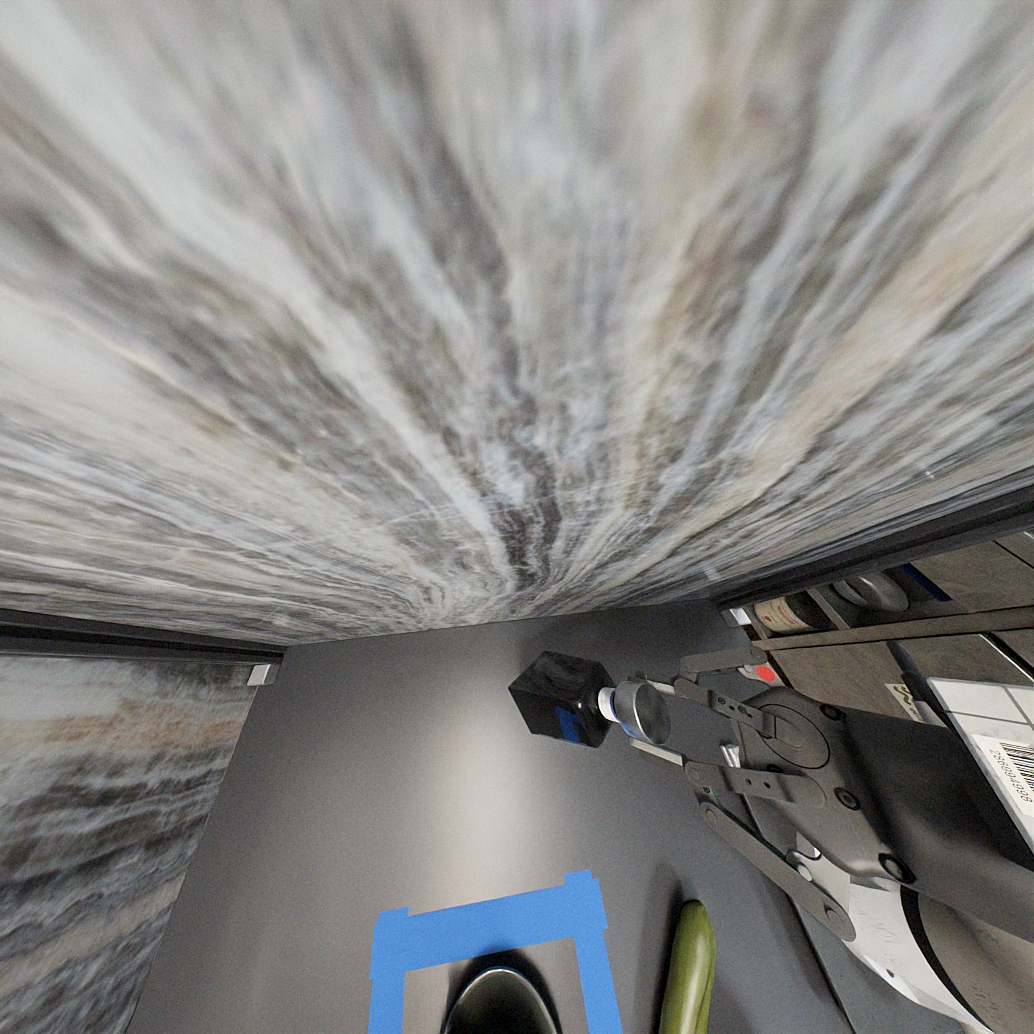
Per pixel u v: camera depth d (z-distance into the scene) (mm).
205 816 336
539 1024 251
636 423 108
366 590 251
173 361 71
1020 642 531
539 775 365
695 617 498
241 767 367
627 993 268
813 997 268
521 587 303
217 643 343
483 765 371
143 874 275
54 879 221
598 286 67
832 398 108
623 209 56
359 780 360
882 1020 248
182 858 309
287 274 59
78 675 243
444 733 391
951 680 103
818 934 276
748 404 106
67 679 237
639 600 460
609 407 100
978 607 573
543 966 277
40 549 137
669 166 52
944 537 252
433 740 387
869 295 76
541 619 493
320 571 201
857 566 312
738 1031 257
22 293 57
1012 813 85
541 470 127
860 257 68
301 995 266
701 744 386
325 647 461
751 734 168
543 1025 250
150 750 289
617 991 269
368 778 362
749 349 86
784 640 974
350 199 51
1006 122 52
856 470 160
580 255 62
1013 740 89
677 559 277
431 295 65
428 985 270
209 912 295
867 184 57
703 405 104
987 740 93
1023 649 528
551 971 275
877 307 79
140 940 269
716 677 438
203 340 68
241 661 374
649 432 113
